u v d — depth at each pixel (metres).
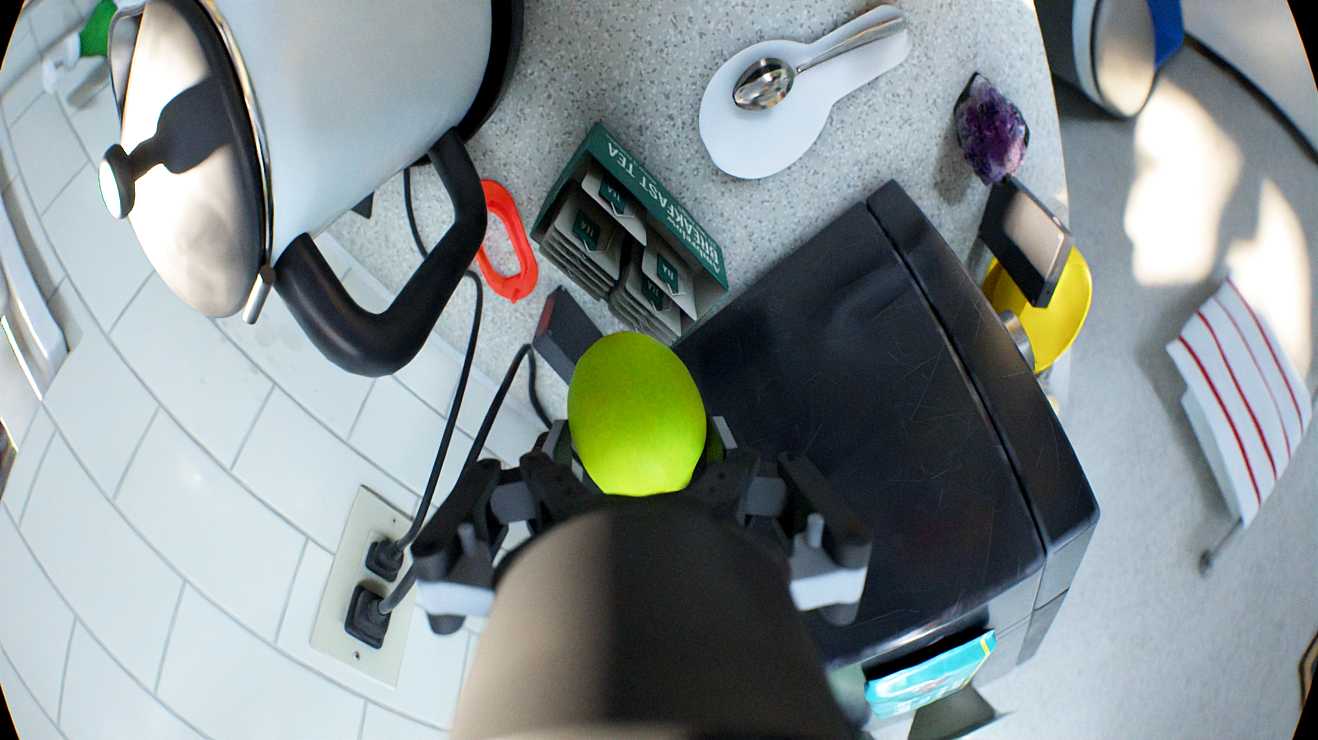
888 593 0.163
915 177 0.295
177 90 0.055
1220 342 0.215
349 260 0.341
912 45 0.233
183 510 0.153
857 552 0.106
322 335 0.134
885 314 0.235
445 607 0.105
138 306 0.146
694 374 0.347
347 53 0.110
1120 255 0.464
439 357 0.399
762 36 0.244
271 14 0.074
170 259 0.087
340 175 0.133
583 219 0.284
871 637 0.159
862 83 0.245
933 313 0.211
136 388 0.137
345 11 0.104
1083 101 0.604
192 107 0.061
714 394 0.318
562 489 0.128
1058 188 0.274
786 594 0.072
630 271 0.306
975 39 0.218
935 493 0.168
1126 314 0.431
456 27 0.176
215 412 0.195
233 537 0.181
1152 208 0.408
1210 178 0.265
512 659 0.051
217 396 0.199
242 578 0.177
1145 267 0.410
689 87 0.269
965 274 0.203
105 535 0.089
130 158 0.053
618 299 0.300
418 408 0.357
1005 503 0.139
